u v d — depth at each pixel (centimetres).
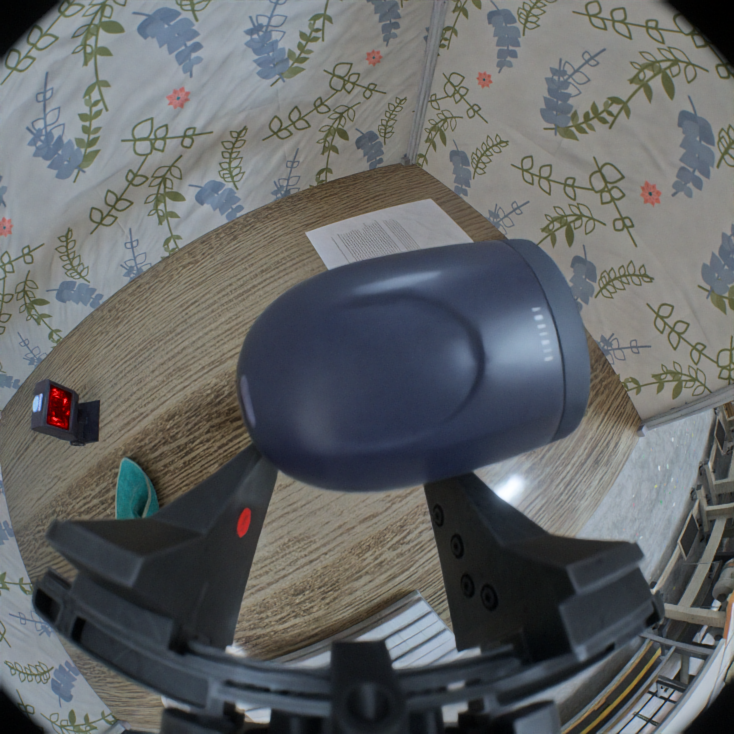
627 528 95.8
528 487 35.7
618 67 10.2
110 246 35.5
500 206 49.5
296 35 21.5
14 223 15.5
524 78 24.3
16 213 14.8
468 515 7.0
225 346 40.8
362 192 55.0
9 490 25.3
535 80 23.1
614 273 34.8
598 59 11.6
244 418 7.3
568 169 31.2
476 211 55.5
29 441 30.8
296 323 6.6
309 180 53.3
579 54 13.2
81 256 31.8
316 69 29.5
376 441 6.3
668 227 21.0
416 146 56.1
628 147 19.2
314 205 52.7
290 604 28.8
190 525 5.1
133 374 38.2
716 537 60.1
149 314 42.2
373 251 48.5
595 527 97.4
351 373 6.3
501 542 5.5
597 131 21.8
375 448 6.3
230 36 17.0
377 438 6.3
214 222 48.5
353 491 7.1
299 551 31.7
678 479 104.4
